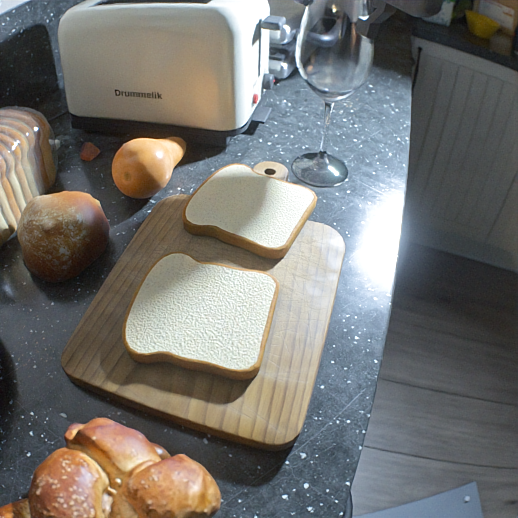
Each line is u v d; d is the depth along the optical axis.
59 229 0.380
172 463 0.241
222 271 0.378
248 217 0.425
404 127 0.621
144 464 0.239
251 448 0.300
